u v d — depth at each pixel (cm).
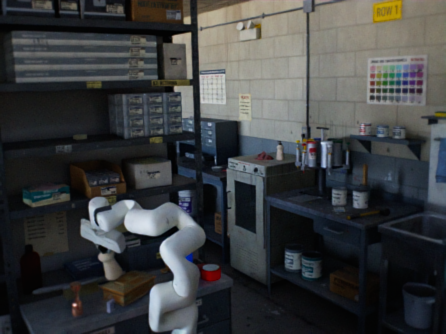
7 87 180.7
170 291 154.1
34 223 221.8
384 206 342.4
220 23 527.6
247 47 490.7
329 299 337.4
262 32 467.4
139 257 225.1
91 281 202.7
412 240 282.0
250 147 505.7
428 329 298.7
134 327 190.3
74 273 217.2
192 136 229.4
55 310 188.1
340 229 320.0
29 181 218.4
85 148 200.7
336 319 353.8
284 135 456.5
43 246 225.5
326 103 405.4
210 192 586.8
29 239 221.5
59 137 223.6
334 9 386.1
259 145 492.1
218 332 214.8
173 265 146.0
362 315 312.3
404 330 298.5
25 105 213.3
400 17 334.5
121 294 190.1
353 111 381.3
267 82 469.5
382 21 347.6
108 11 200.0
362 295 309.9
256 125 492.4
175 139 224.4
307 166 367.1
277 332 337.9
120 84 205.9
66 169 227.3
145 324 192.9
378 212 319.6
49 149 192.4
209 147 518.7
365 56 365.1
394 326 303.8
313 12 406.4
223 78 533.8
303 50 422.0
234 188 425.8
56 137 222.8
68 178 228.4
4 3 177.3
